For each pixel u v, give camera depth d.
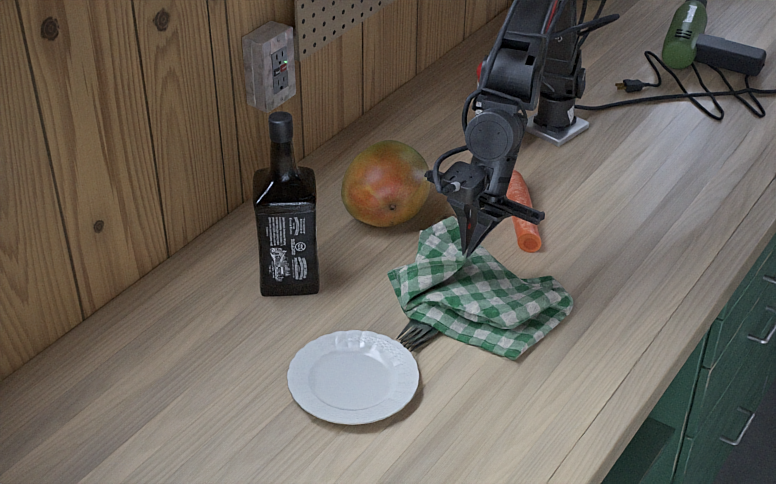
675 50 2.095
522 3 1.500
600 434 1.406
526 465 1.365
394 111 2.004
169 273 1.646
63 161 1.425
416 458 1.373
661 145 1.923
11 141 1.342
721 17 2.298
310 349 1.502
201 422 1.417
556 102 1.897
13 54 1.298
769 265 1.994
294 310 1.584
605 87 2.075
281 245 1.550
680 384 1.923
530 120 1.960
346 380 1.469
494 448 1.386
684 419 1.959
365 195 1.665
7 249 1.399
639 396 1.458
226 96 1.655
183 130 1.601
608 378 1.483
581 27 1.490
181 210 1.663
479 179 1.431
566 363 1.504
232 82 1.655
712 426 2.109
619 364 1.504
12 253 1.409
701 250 1.697
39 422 1.415
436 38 2.123
